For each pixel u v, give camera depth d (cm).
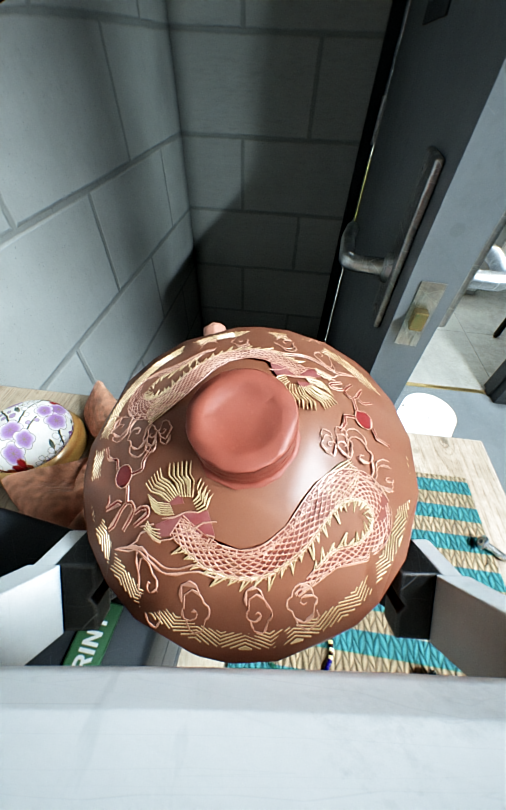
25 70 41.1
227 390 5.9
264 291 130.5
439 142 27.4
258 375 6.0
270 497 6.0
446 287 27.7
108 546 6.9
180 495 6.1
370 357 38.4
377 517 6.8
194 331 134.3
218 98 87.9
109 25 56.6
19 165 41.6
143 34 68.1
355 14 74.5
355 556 6.4
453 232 24.7
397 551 6.9
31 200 43.9
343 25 75.9
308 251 116.0
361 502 6.5
